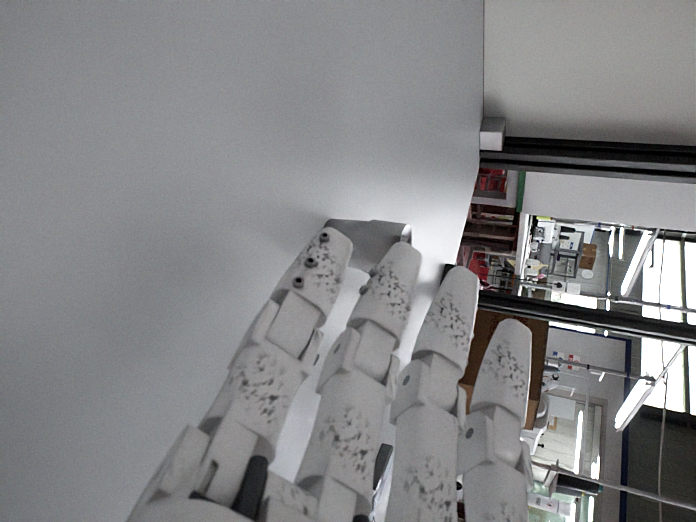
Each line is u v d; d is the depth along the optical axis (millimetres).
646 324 580
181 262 170
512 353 134
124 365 152
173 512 60
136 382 158
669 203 1453
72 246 129
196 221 174
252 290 215
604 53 653
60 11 117
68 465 138
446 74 506
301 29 222
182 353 177
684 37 606
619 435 8142
